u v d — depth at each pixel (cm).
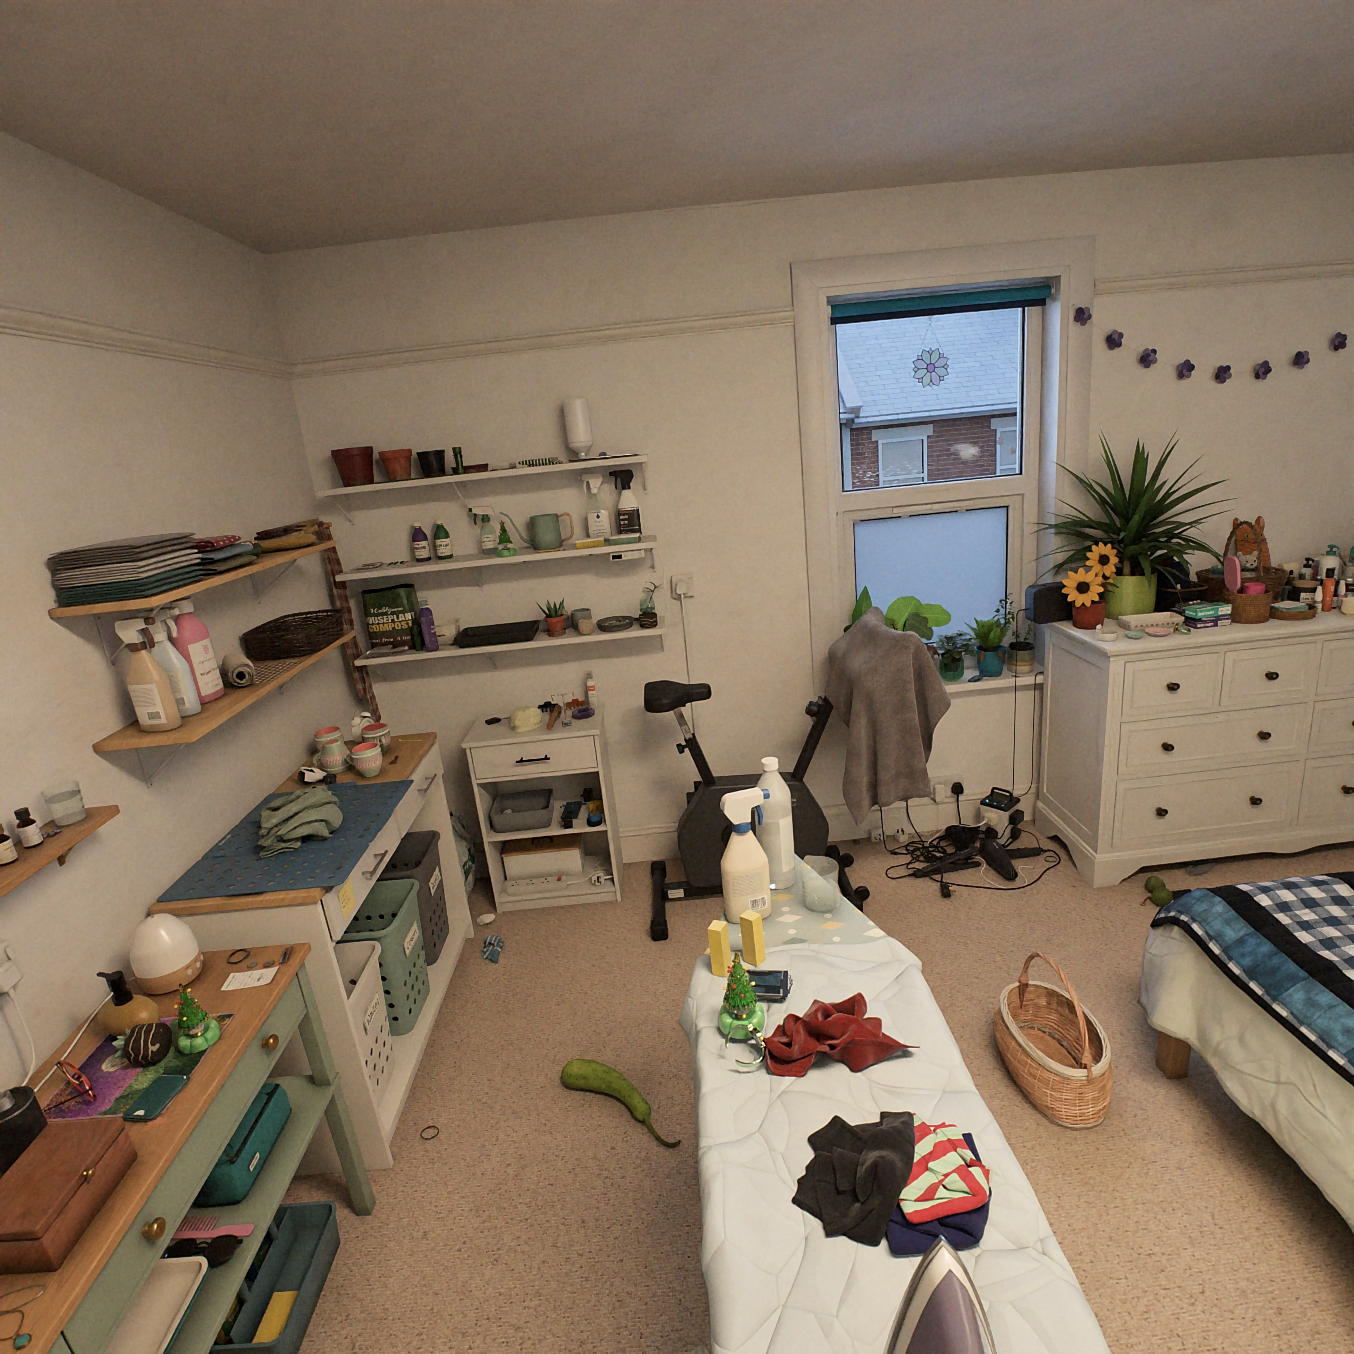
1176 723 275.4
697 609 315.8
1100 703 278.5
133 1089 134.9
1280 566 306.9
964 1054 222.8
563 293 280.9
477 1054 242.2
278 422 273.9
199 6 126.4
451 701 323.8
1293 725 277.1
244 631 238.7
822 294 282.5
